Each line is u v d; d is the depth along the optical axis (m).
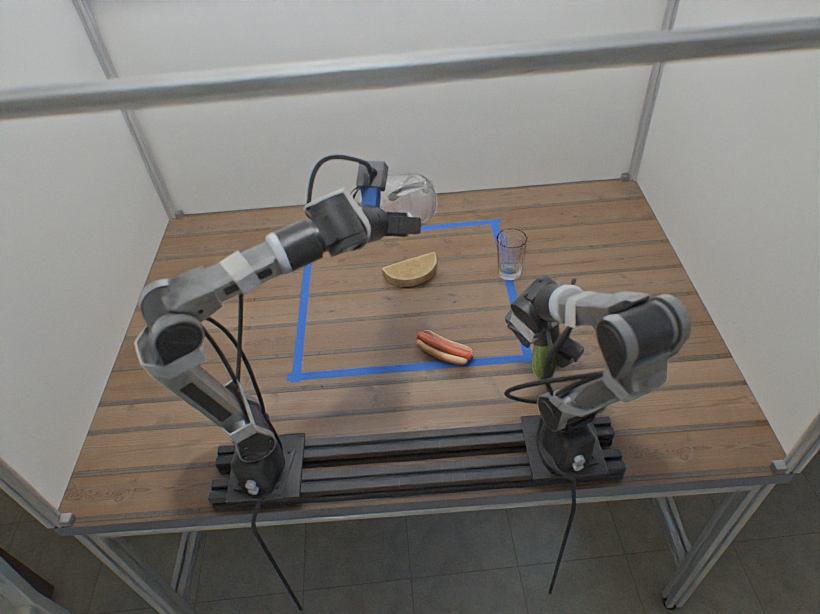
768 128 1.048
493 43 1.407
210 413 0.886
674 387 1.189
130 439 1.193
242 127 1.531
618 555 1.694
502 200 1.658
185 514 1.073
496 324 1.339
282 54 1.404
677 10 1.352
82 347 1.218
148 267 1.547
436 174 1.657
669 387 1.190
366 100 1.494
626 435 1.122
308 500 1.064
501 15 1.362
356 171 1.639
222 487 1.066
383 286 1.450
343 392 1.237
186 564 1.539
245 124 1.526
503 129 1.568
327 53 1.406
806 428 1.010
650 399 1.174
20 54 1.094
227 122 1.520
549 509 1.801
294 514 1.075
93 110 0.516
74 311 1.200
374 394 1.228
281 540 1.792
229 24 1.350
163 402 1.252
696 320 1.306
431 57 0.502
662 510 1.551
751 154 1.107
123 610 1.683
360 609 1.641
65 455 1.132
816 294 0.957
